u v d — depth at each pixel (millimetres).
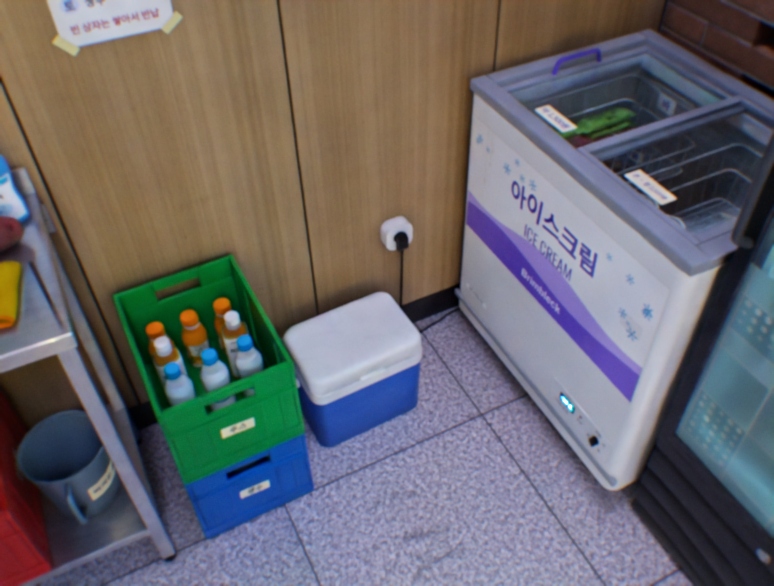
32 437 1659
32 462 1661
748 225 1212
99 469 1635
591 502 1909
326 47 1601
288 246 1916
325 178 1830
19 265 1320
